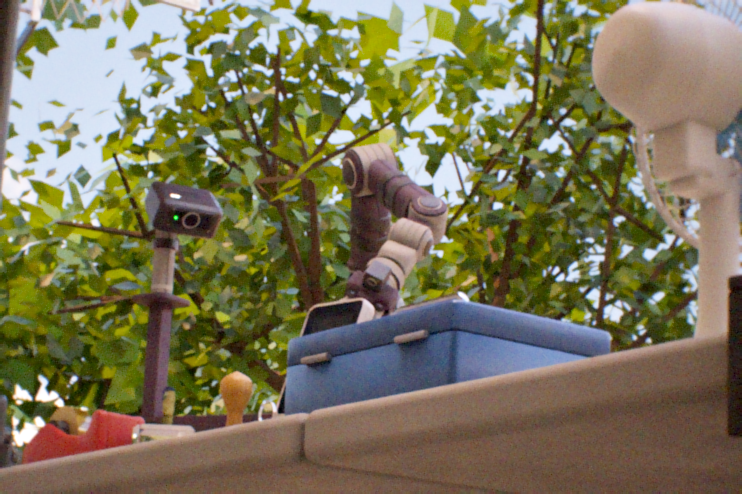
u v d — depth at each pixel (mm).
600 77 1554
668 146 1551
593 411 1361
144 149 12609
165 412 2038
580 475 1634
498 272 13269
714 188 1556
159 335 2647
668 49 1512
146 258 14440
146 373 2645
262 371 12927
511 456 1550
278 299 11881
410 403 1529
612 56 1542
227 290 11886
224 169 13006
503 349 1667
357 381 1740
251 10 11320
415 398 1527
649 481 1651
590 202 12390
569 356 1709
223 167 13011
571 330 1715
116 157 12996
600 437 1440
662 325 12585
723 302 1542
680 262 13252
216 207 2643
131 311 13536
